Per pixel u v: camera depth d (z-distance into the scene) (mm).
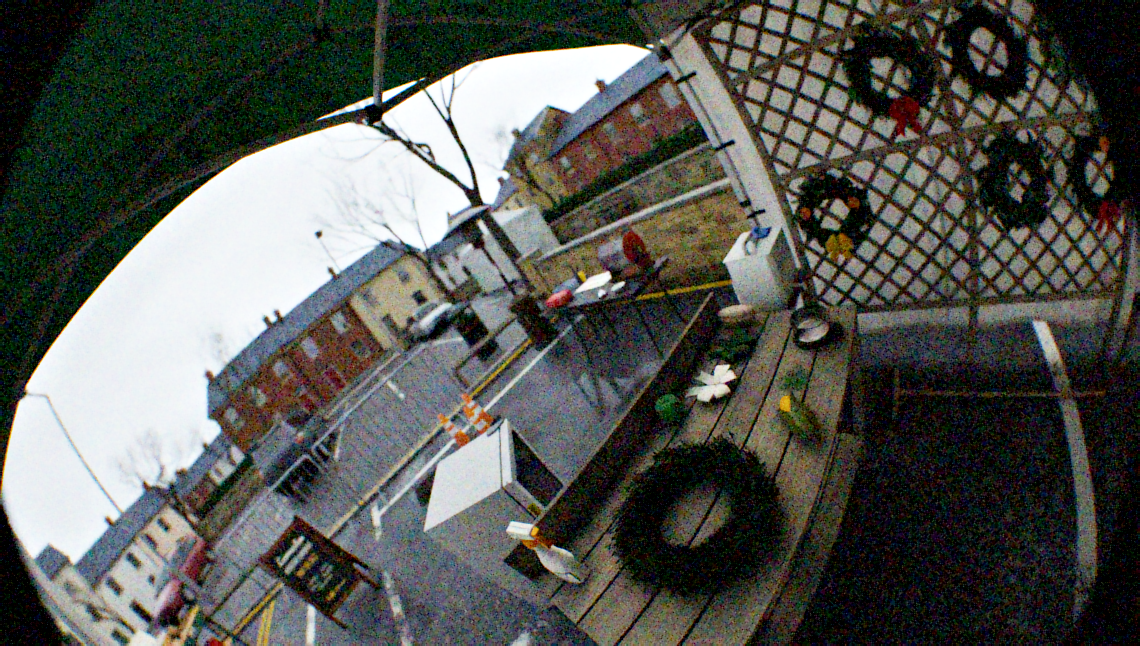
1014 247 546
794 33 831
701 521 608
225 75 367
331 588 1941
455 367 4923
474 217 4550
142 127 259
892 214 1038
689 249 3381
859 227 1062
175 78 257
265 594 2783
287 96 478
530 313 4723
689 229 3216
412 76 653
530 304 4715
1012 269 637
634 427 901
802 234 1451
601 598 573
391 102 599
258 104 438
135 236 304
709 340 1128
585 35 942
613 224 4022
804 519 471
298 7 370
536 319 4769
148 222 320
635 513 649
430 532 1150
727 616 413
